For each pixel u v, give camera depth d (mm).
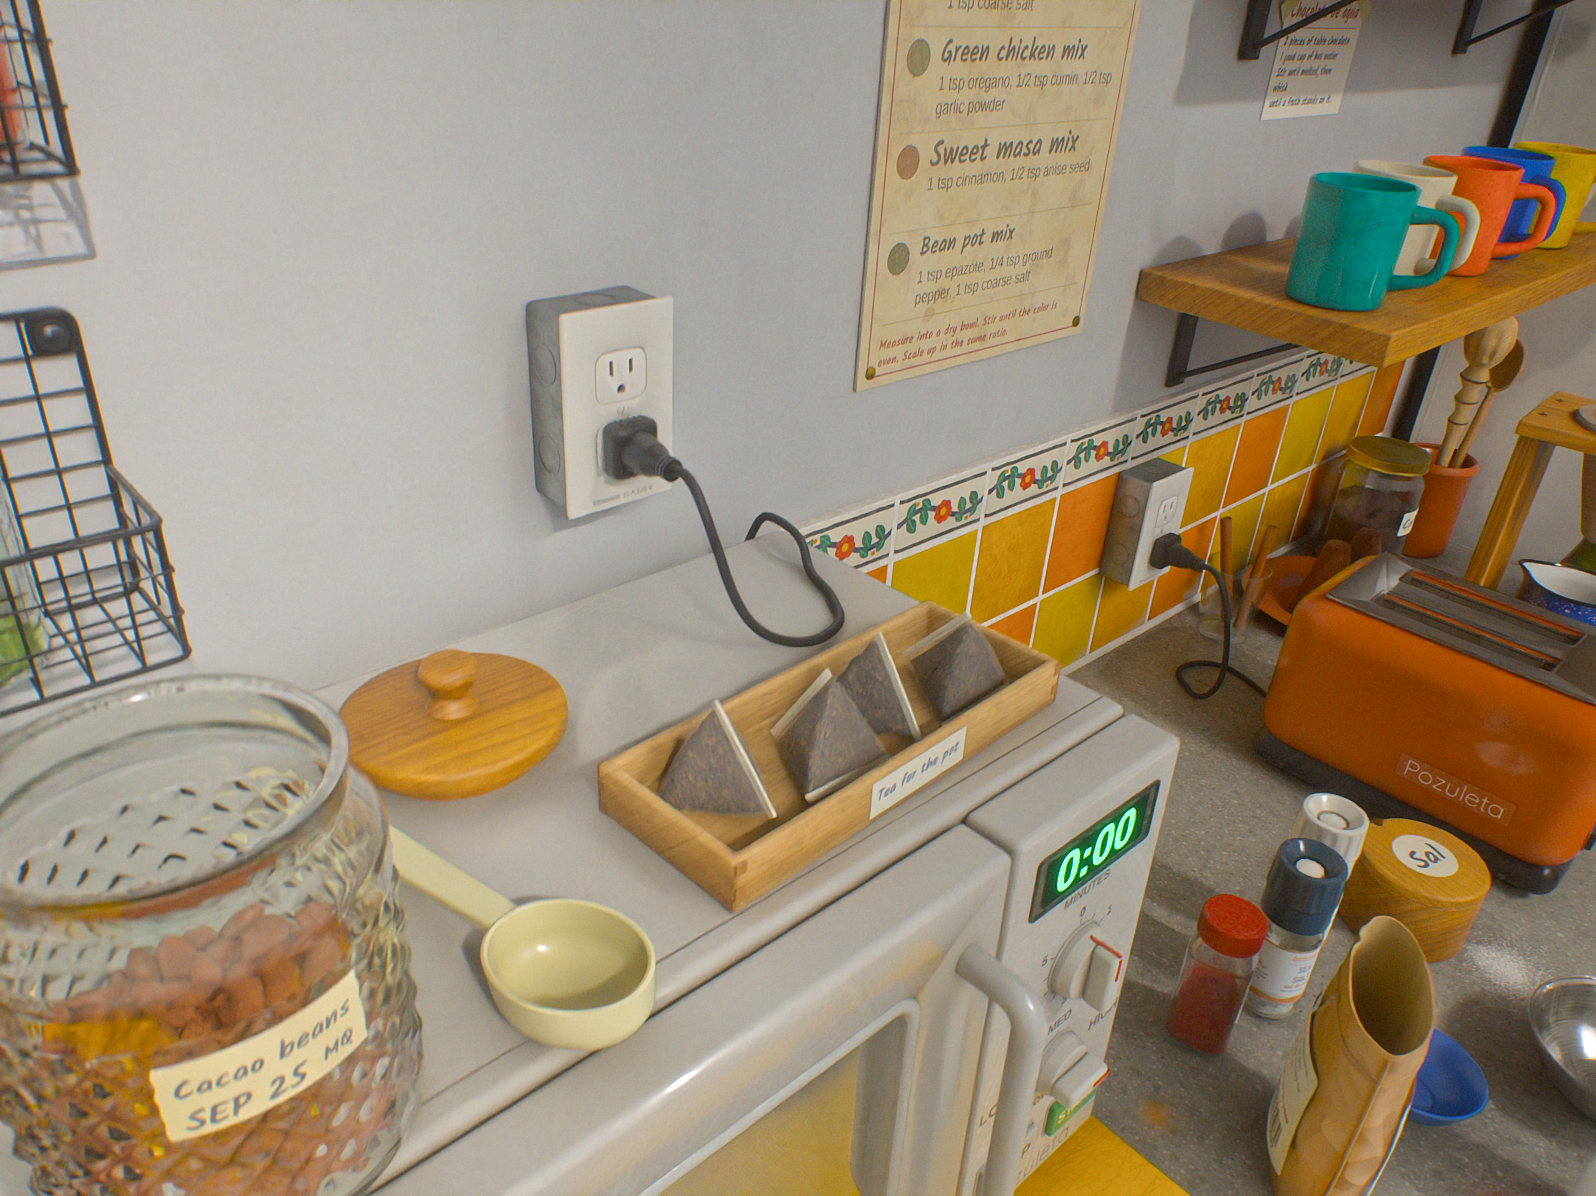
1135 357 1074
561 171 606
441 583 658
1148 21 888
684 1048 405
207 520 554
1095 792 544
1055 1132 685
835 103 712
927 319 846
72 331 478
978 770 552
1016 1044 488
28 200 456
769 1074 430
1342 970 668
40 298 471
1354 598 995
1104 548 1157
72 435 500
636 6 597
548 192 605
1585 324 1405
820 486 846
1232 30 968
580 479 644
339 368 567
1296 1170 676
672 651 633
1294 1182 680
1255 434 1297
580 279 639
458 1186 356
